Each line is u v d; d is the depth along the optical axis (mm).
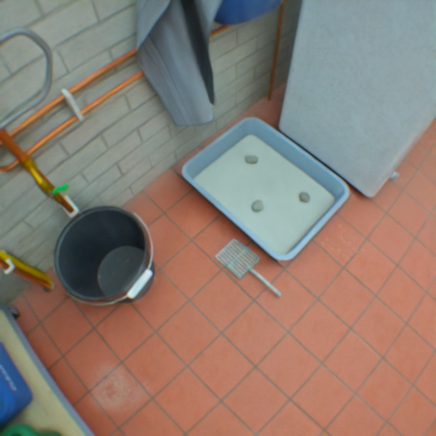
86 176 903
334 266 1039
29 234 865
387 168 933
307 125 1092
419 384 854
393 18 583
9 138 552
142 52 690
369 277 1018
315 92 948
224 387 884
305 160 1115
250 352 928
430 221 1101
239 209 1093
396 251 1054
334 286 1009
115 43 658
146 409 856
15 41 479
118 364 915
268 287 988
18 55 504
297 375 893
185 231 1105
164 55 711
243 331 957
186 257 1064
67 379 890
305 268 1039
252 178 1148
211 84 867
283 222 1068
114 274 1038
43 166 749
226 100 1183
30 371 809
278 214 1080
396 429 799
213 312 984
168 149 1131
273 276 1030
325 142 1082
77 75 645
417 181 1180
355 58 745
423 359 888
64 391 873
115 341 946
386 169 939
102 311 987
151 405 861
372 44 676
